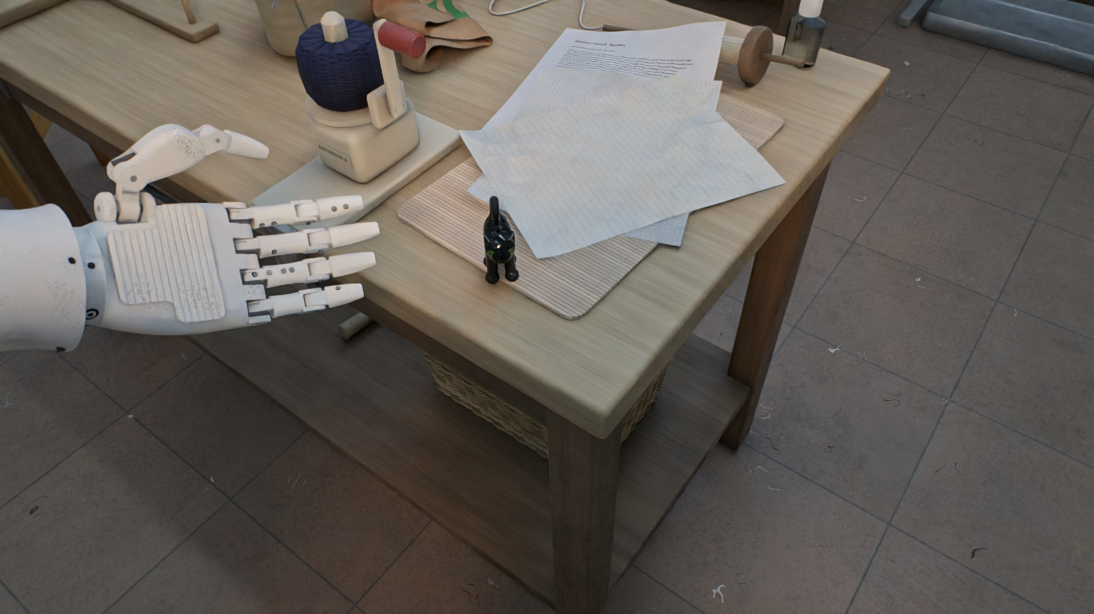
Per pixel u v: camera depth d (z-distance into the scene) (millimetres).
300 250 511
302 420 1304
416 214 761
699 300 684
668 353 669
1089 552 1325
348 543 1363
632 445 1254
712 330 1678
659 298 684
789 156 819
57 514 1413
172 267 444
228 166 827
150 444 1511
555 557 947
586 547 867
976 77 2334
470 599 1291
